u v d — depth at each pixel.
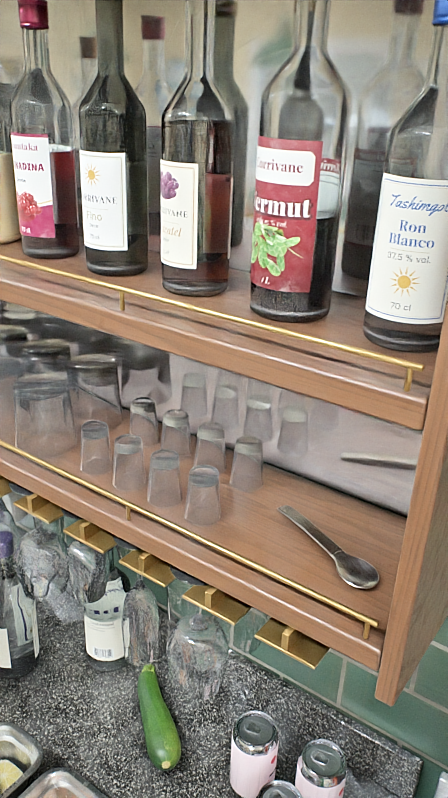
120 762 1.024
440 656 0.887
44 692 1.135
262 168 0.629
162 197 0.716
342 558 0.745
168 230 0.720
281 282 0.655
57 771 0.938
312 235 0.635
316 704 1.035
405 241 0.571
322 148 0.602
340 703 1.028
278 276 0.654
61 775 0.937
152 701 1.076
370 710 0.995
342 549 0.757
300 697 1.046
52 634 1.252
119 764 1.021
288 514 0.817
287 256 0.643
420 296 0.586
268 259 0.653
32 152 0.809
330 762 0.916
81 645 1.230
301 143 0.599
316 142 0.599
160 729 1.017
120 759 1.029
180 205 0.700
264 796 0.869
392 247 0.580
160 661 1.203
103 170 0.750
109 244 0.785
